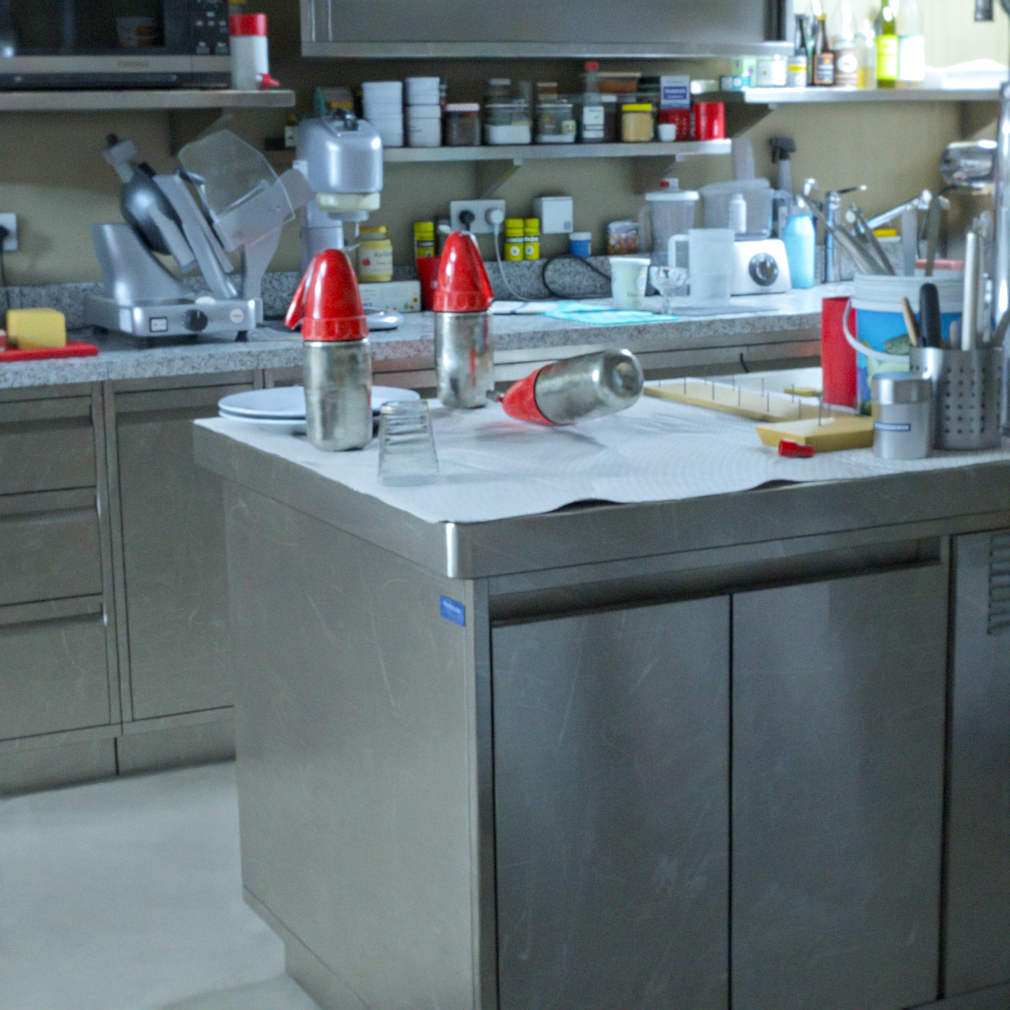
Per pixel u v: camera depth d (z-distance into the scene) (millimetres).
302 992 3134
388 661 2548
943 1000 2732
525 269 5154
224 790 4113
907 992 2699
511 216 5161
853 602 2550
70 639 4065
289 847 2976
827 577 2542
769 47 4965
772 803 2543
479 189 5087
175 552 4137
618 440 2806
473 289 3111
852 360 3074
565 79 5168
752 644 2489
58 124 4599
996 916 2751
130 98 4164
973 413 2649
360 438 2746
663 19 4853
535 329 4412
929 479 2523
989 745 2694
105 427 4029
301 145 4475
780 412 2964
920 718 2631
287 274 4863
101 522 4055
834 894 2613
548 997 2435
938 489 2532
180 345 4221
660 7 4844
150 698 4164
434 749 2443
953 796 2679
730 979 2563
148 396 4058
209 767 4265
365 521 2464
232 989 3150
